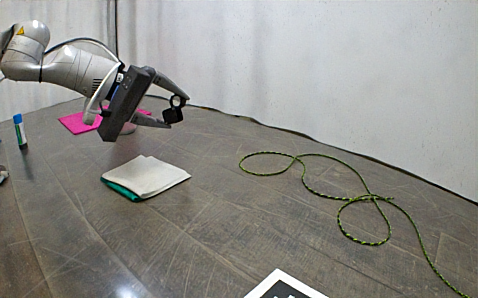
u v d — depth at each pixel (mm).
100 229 340
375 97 511
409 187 445
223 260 300
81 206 385
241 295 257
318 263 293
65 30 979
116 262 290
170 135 654
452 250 285
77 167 503
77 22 1009
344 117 572
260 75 702
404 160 507
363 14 447
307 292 257
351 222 358
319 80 586
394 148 516
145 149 578
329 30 513
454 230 323
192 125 723
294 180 464
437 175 451
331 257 300
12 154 576
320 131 625
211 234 340
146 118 511
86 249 305
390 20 417
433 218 355
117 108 389
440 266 263
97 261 289
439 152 435
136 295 252
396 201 403
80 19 1012
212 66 823
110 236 329
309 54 589
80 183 447
